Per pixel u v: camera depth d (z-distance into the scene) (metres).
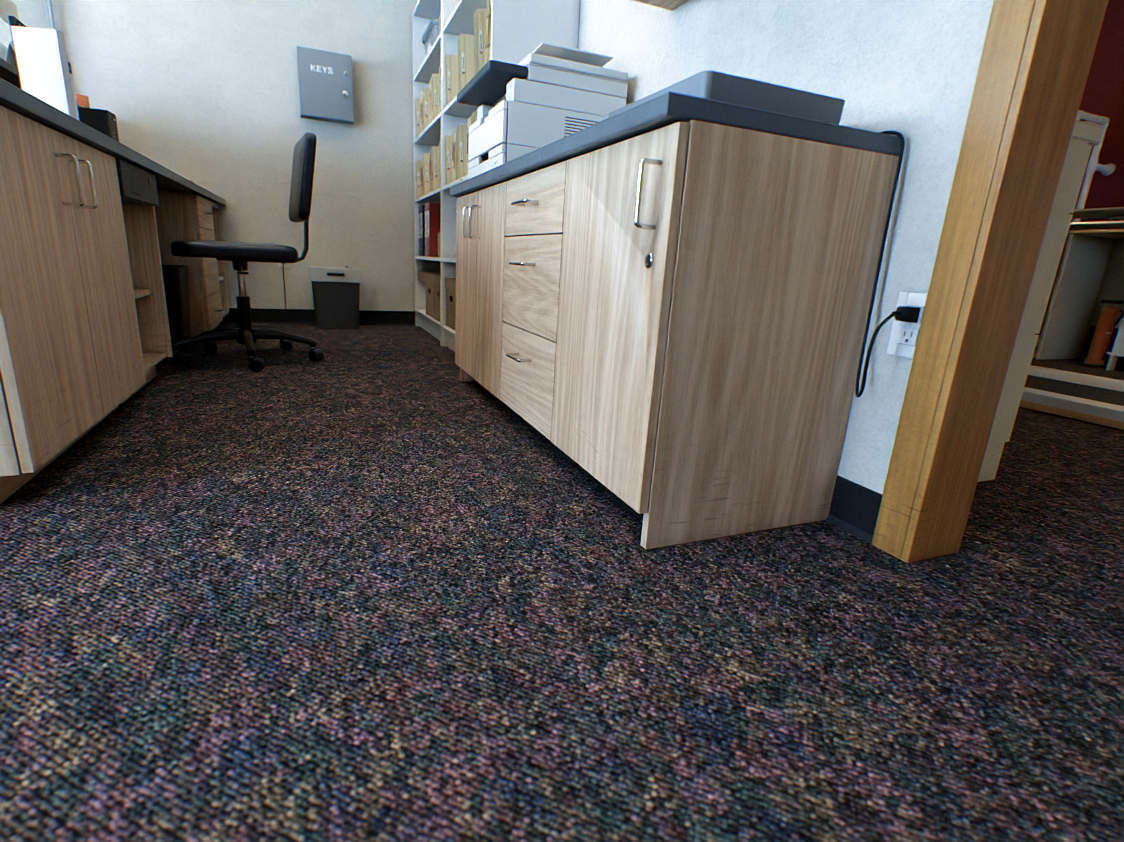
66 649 0.694
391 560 0.936
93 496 1.105
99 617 0.756
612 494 1.244
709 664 0.732
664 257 0.882
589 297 1.132
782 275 0.974
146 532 0.981
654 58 1.697
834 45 1.121
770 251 0.951
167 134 3.197
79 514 1.031
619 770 0.571
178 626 0.747
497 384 1.752
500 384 1.723
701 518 1.052
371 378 2.264
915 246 0.991
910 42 0.981
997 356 0.962
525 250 1.459
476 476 1.315
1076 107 0.872
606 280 1.062
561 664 0.717
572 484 1.300
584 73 1.728
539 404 1.423
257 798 0.521
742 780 0.568
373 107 3.546
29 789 0.518
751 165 0.893
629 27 1.818
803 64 1.193
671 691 0.682
